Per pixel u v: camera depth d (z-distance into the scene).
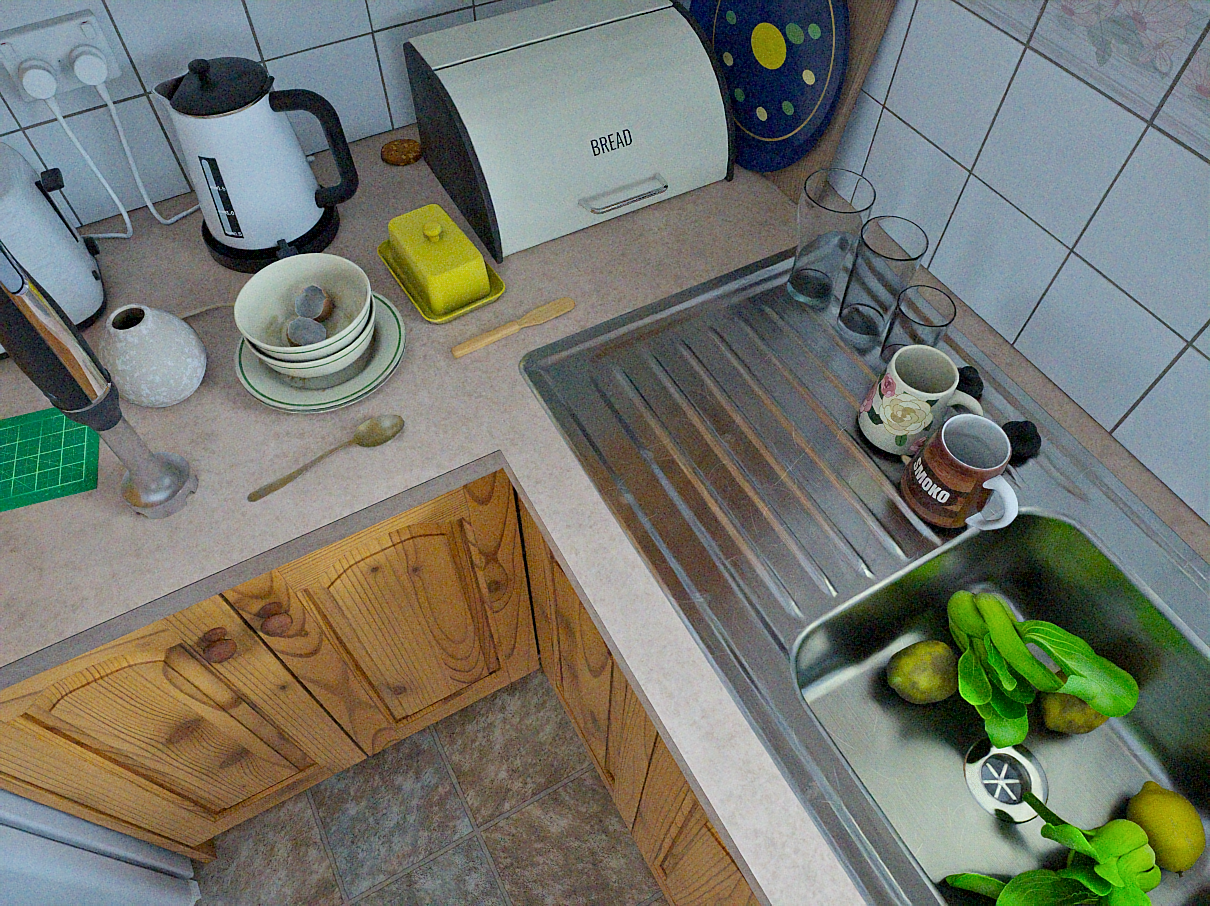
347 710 1.233
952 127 0.923
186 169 1.105
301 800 1.490
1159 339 0.800
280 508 0.835
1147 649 0.812
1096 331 0.862
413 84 1.060
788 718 0.716
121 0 0.917
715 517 0.843
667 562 0.799
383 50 1.121
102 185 1.062
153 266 1.045
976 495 0.784
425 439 0.888
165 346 0.841
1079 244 0.838
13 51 0.875
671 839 1.056
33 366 0.637
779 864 0.646
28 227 0.859
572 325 0.989
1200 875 0.782
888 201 1.064
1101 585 0.836
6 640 0.747
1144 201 0.757
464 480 0.892
